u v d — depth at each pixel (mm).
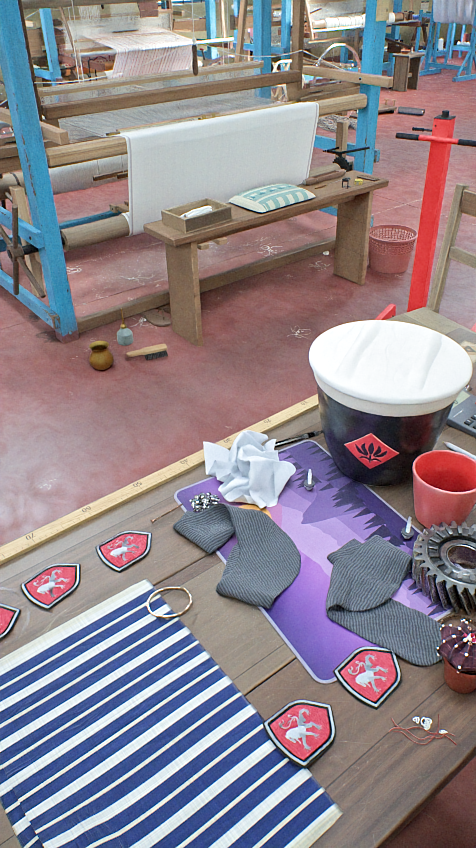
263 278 3751
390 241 3638
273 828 688
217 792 719
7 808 712
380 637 874
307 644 872
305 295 3555
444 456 1055
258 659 858
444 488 1081
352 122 6871
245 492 1088
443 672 837
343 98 3563
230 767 741
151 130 2996
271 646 874
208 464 1150
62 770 741
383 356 1015
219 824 692
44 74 6849
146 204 3151
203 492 1122
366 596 917
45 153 2701
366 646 863
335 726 781
